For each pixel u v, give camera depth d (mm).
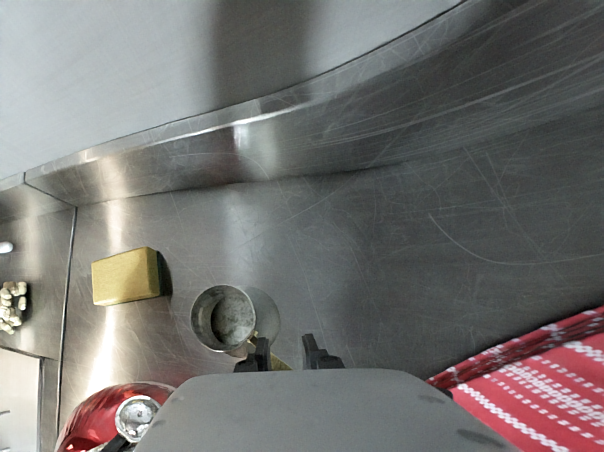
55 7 153
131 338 382
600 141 186
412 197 221
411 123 186
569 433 185
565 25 145
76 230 431
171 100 207
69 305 441
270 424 76
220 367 320
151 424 100
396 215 227
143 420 216
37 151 297
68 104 220
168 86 193
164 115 225
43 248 473
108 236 397
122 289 348
